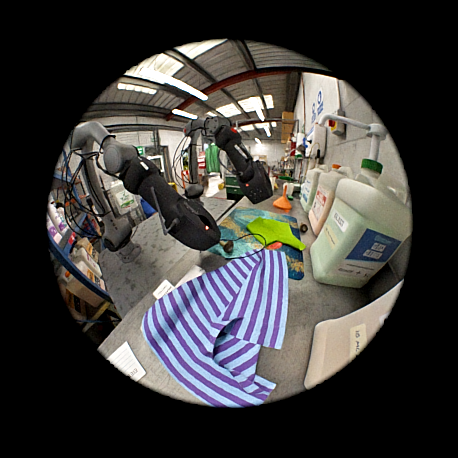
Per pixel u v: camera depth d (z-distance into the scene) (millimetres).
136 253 287
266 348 92
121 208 937
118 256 260
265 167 1883
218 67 711
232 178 1988
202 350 90
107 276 190
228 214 484
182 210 177
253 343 100
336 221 157
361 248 97
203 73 802
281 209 523
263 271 227
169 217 190
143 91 747
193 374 53
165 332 103
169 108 1840
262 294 176
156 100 1268
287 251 276
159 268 261
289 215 467
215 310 158
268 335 109
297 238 321
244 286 191
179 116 2355
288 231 352
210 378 50
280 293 178
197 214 206
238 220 432
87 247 385
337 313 103
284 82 1012
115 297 147
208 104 2189
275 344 94
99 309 187
